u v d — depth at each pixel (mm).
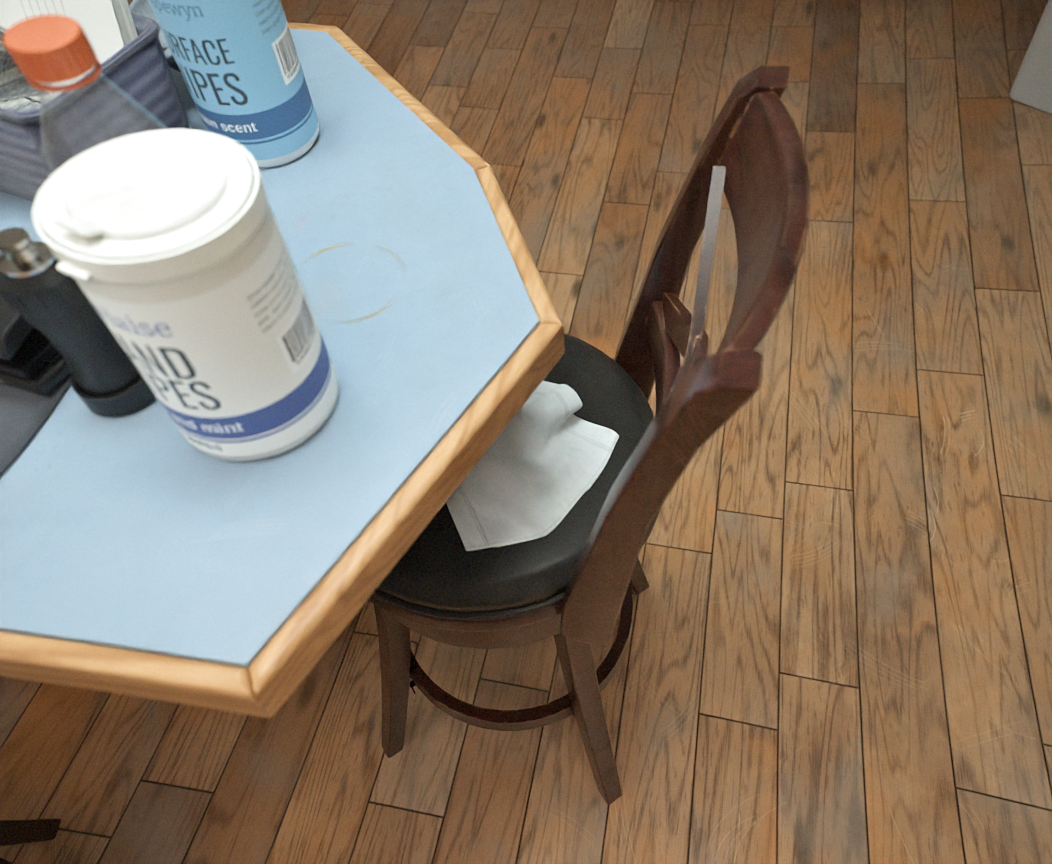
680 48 2685
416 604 889
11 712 1523
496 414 671
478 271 757
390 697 1266
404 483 626
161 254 487
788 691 1440
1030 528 1598
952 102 2397
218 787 1414
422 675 1254
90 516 623
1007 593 1524
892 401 1796
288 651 549
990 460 1692
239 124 827
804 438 1753
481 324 716
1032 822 1311
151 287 500
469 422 651
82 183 520
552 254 2158
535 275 749
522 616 885
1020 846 1294
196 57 780
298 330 589
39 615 577
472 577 868
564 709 1209
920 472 1685
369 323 726
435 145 876
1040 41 2248
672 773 1373
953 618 1501
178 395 580
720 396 554
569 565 875
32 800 1431
